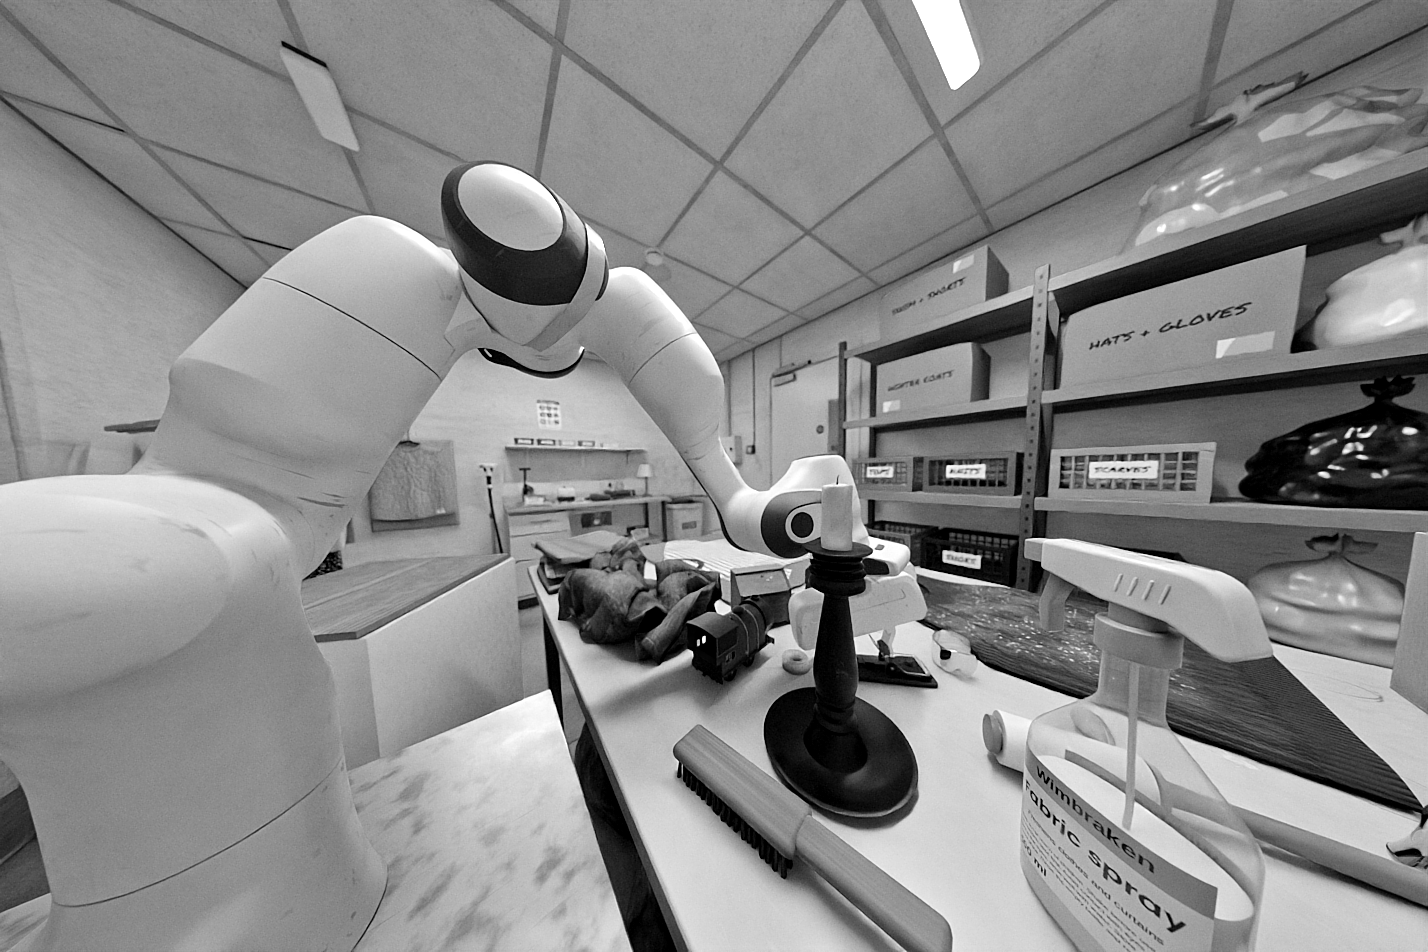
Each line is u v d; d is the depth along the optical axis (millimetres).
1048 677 439
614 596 572
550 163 1241
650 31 876
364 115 1062
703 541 1338
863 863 219
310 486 255
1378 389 834
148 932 183
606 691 444
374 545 2461
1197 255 1073
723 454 474
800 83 1001
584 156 1216
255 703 205
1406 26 896
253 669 199
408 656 914
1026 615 614
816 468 414
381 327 236
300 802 229
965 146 1208
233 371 196
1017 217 1559
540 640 2157
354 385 230
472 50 906
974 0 830
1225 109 987
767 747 337
